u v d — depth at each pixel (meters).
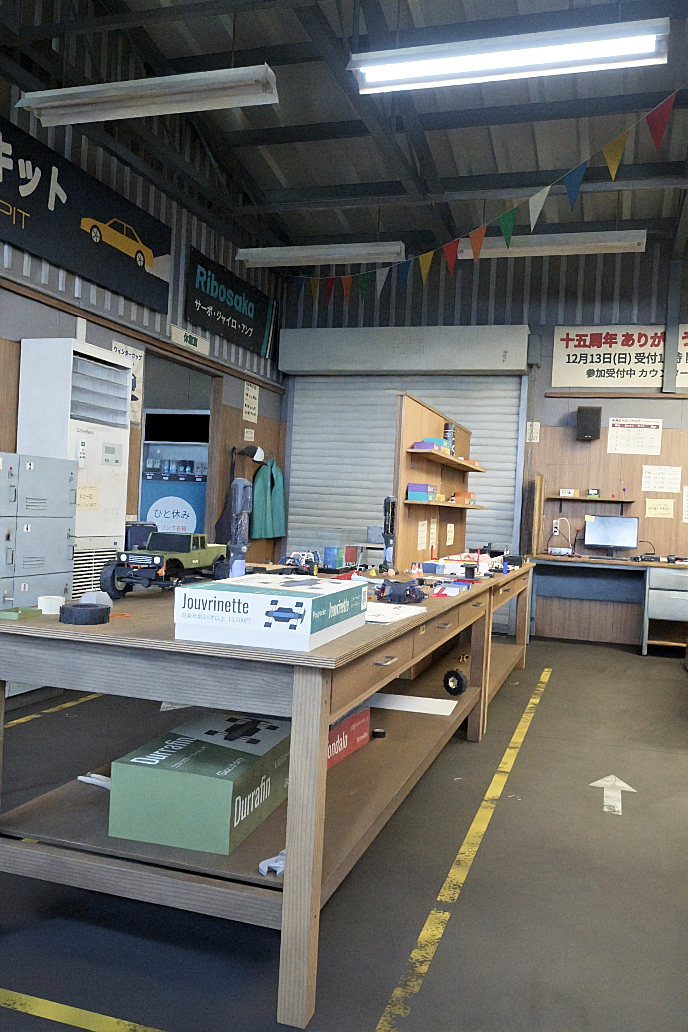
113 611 2.100
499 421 7.343
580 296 7.174
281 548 7.920
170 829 1.887
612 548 7.005
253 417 7.396
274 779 2.126
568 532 7.215
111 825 1.923
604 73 5.235
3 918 2.023
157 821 1.895
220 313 6.619
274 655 1.639
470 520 7.414
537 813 2.924
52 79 4.618
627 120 5.593
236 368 6.896
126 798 1.914
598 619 7.141
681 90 5.237
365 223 7.405
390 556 3.776
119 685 1.790
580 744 3.850
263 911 1.691
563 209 6.854
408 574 3.817
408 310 7.621
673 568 6.418
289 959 1.661
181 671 1.746
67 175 4.723
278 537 8.010
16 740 3.475
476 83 5.444
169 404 8.359
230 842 1.859
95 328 5.125
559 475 7.238
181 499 7.490
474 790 3.135
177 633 1.734
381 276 6.150
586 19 4.654
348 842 1.958
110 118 4.015
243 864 1.810
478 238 5.197
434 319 7.564
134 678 1.779
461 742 3.784
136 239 5.418
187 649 1.696
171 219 5.907
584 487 7.176
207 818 1.865
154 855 1.833
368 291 7.748
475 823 2.799
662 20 3.155
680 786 3.306
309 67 5.449
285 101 5.821
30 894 2.151
